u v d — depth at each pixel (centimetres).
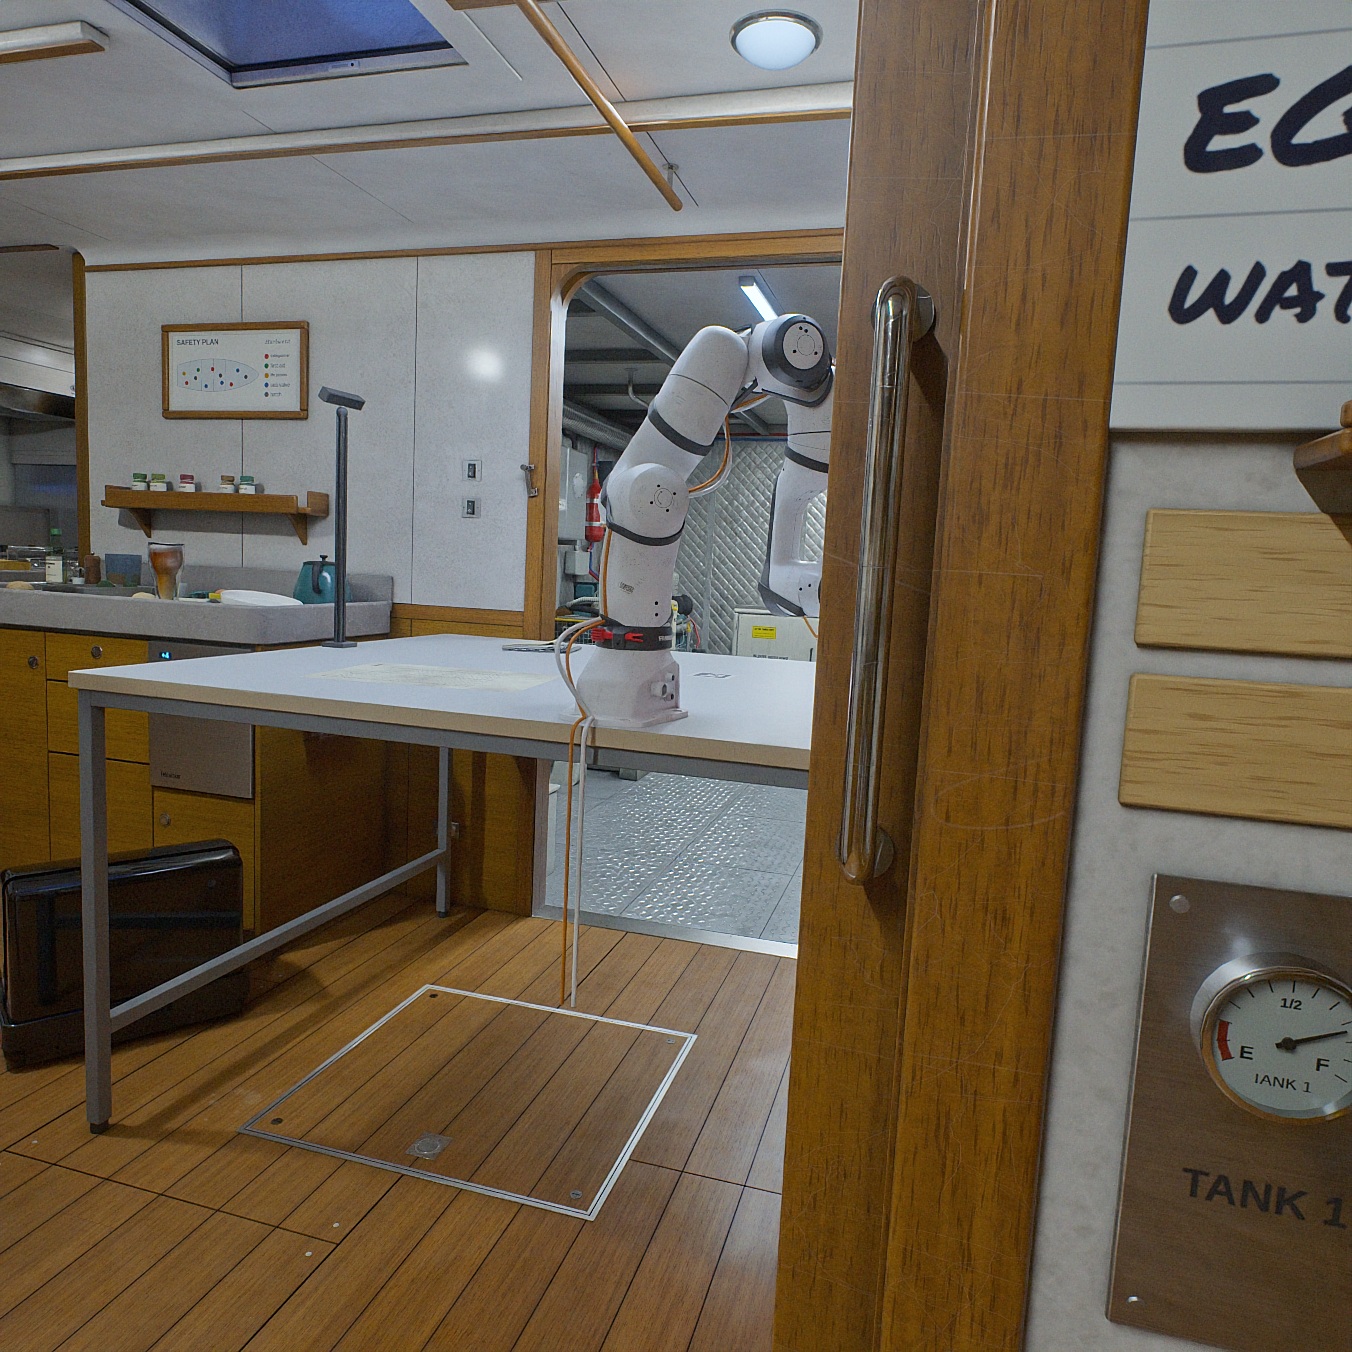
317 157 234.4
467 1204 163.4
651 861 355.8
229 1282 143.6
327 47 194.3
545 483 281.5
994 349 33.6
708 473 642.0
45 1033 198.7
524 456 282.6
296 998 234.9
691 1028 229.4
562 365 286.1
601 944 277.1
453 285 284.0
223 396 309.3
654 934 285.7
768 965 268.1
